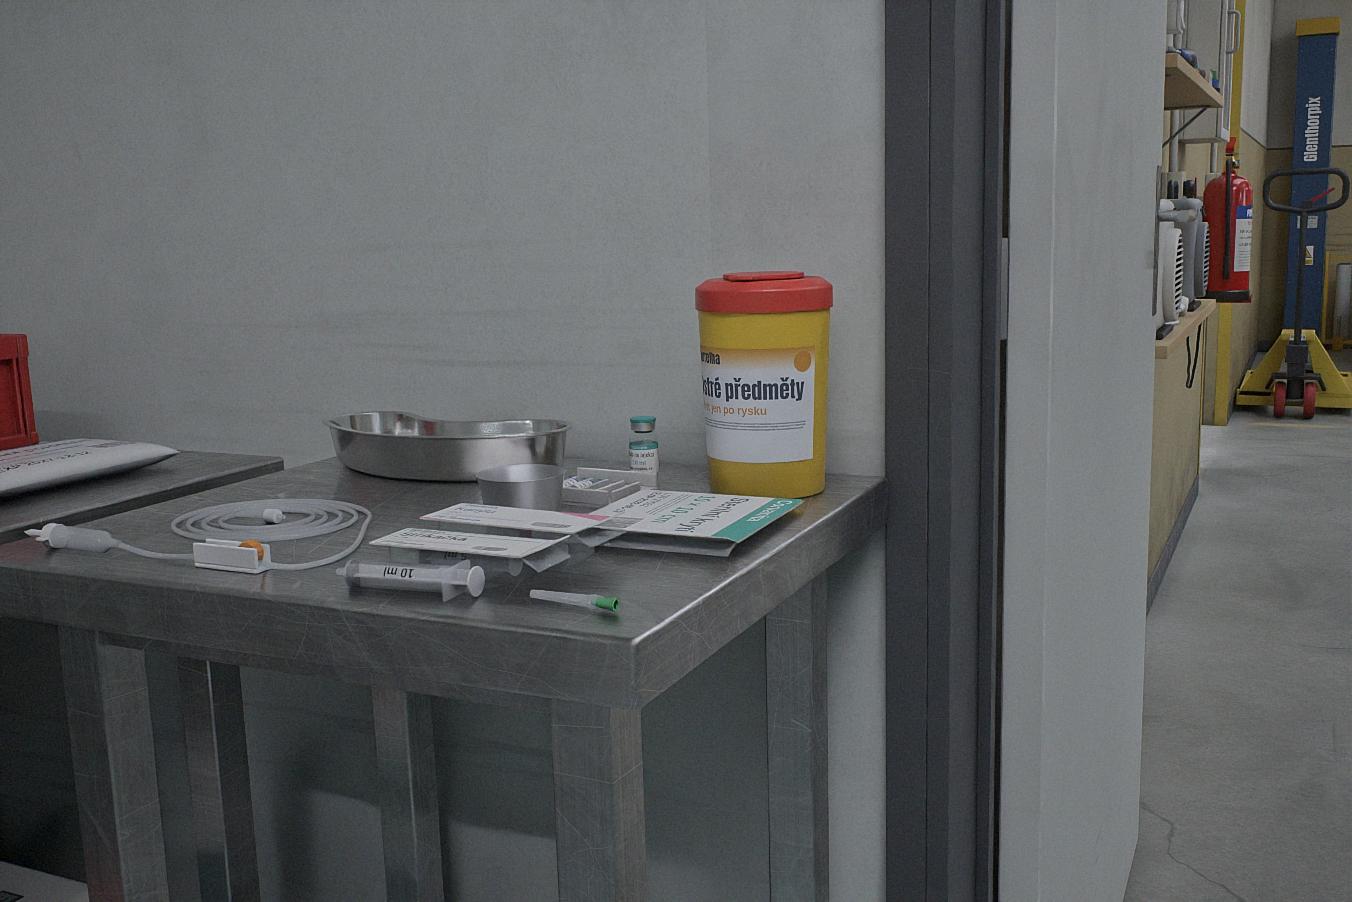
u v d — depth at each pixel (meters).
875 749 1.147
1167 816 2.360
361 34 1.245
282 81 1.294
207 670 1.237
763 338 0.973
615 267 1.174
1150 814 2.370
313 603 0.774
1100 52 1.377
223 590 0.804
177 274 1.395
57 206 1.452
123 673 0.939
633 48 1.130
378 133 1.256
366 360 1.309
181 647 0.895
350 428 1.224
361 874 1.431
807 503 0.990
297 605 0.779
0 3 1.436
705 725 1.215
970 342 1.099
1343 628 3.354
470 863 1.363
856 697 1.146
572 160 1.173
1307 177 8.820
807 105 1.074
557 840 0.778
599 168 1.164
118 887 0.953
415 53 1.224
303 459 1.365
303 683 1.419
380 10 1.232
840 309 1.092
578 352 1.205
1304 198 8.849
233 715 1.268
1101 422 1.533
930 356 1.054
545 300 1.210
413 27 1.220
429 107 1.227
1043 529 1.212
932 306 1.047
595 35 1.143
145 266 1.412
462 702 1.331
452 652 0.736
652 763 1.247
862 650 1.136
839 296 1.090
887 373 1.072
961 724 1.140
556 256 1.197
